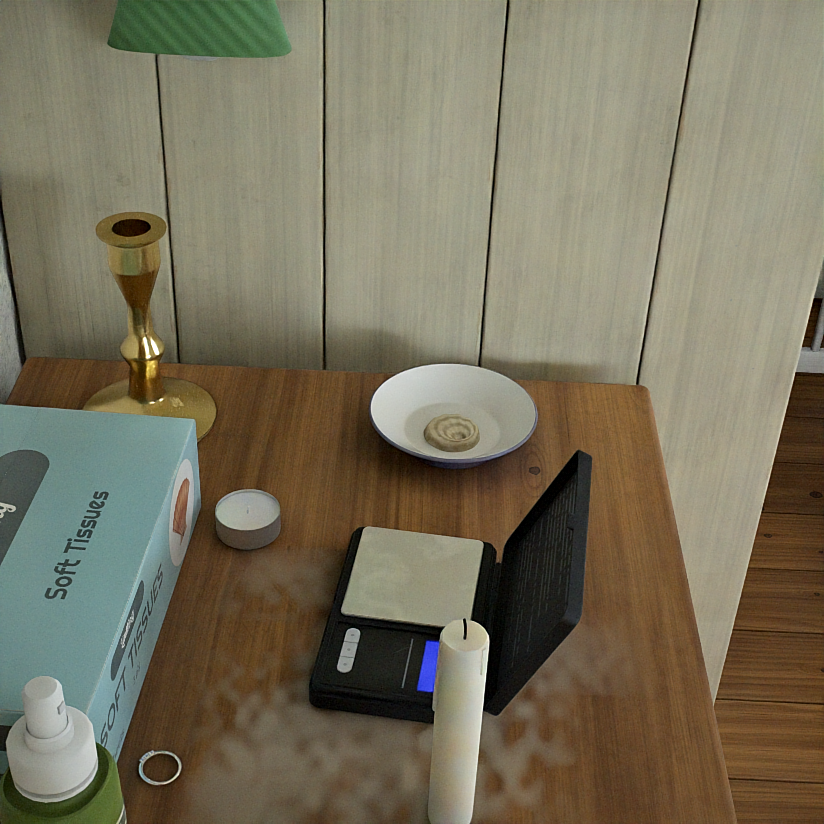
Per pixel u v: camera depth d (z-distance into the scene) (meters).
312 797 0.642
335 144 0.890
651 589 0.770
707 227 0.918
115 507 0.709
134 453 0.747
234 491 0.801
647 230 0.920
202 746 0.664
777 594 2.094
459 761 0.595
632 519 0.820
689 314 0.958
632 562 0.788
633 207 0.910
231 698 0.691
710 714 0.695
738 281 0.941
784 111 0.868
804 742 1.852
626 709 0.695
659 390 0.997
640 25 0.837
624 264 0.936
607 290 0.948
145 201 0.918
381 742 0.670
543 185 0.903
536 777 0.657
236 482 0.835
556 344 0.976
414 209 0.916
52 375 0.922
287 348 0.985
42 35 0.852
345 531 0.801
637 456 0.872
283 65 0.859
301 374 0.935
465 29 0.842
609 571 0.781
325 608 0.747
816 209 0.908
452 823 0.620
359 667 0.690
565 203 0.910
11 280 0.969
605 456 0.871
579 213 0.914
